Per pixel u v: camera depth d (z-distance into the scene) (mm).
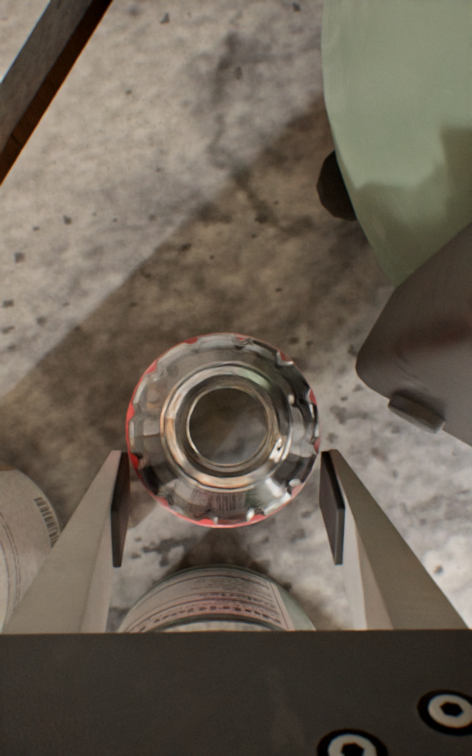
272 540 339
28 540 268
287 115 350
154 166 348
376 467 341
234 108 350
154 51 351
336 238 347
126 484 238
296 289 346
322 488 245
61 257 345
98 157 348
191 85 350
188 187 348
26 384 342
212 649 130
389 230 278
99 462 340
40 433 341
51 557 190
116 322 344
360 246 347
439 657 128
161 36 351
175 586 299
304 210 348
